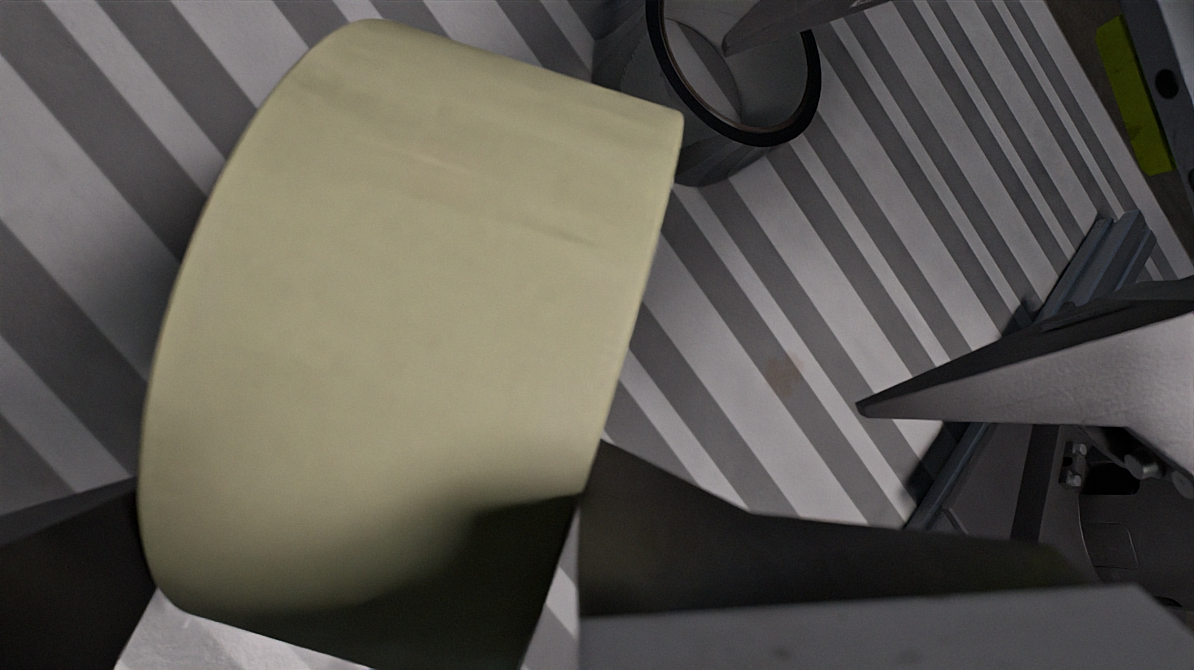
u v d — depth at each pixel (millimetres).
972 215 470
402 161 83
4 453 215
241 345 77
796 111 335
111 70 246
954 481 397
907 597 51
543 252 81
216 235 78
